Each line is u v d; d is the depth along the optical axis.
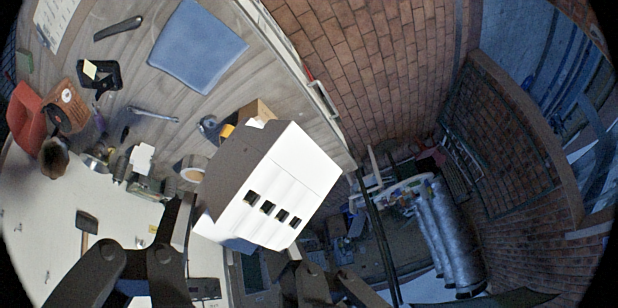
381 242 1.668
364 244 7.665
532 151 0.752
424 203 3.620
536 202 0.701
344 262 9.499
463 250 2.090
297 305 0.061
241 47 0.272
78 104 0.199
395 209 5.711
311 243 3.657
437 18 1.007
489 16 0.880
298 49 1.178
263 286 4.042
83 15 0.089
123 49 0.194
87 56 0.154
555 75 0.911
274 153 0.064
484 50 1.244
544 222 0.536
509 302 0.443
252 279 4.266
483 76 1.206
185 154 0.484
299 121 0.468
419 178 1.841
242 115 0.374
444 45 1.229
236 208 0.060
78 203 0.281
